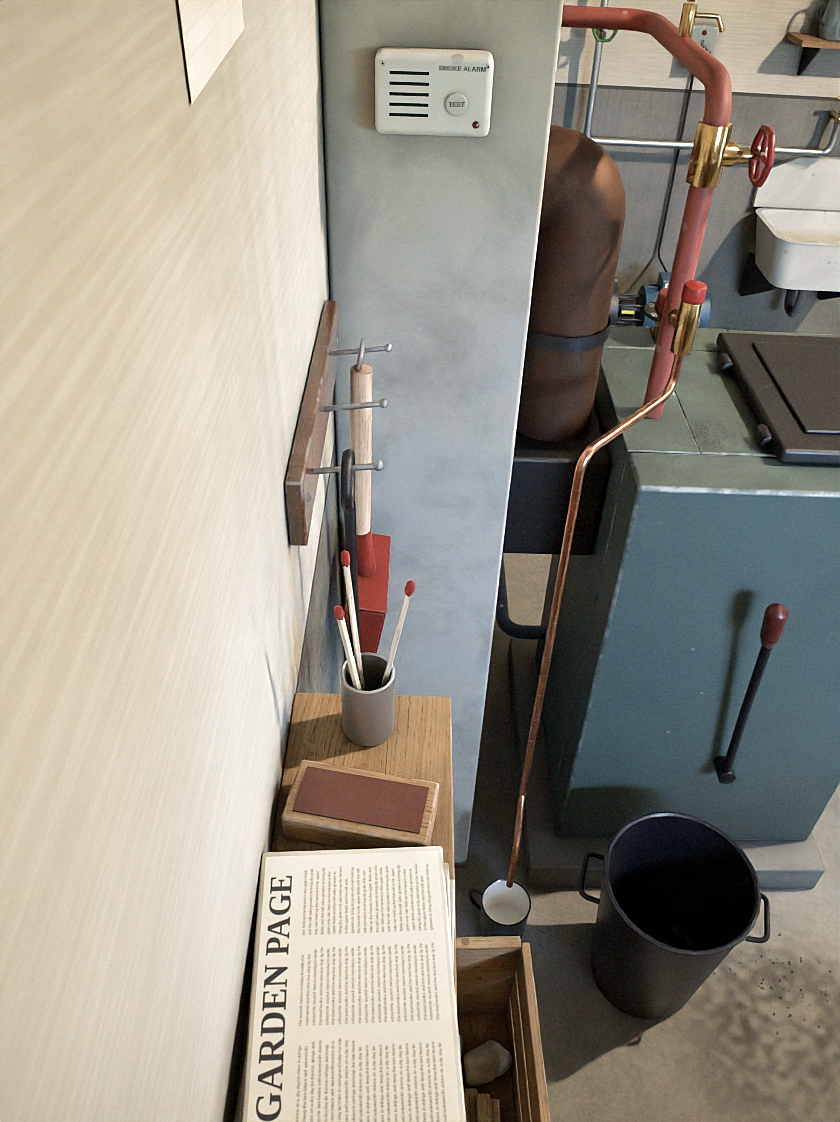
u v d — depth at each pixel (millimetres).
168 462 390
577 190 1226
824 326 3425
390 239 1016
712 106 1128
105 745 316
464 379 1136
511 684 2293
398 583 1370
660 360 1363
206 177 440
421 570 1352
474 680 1516
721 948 1429
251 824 624
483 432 1188
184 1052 439
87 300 287
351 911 637
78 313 279
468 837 1844
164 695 393
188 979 446
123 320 323
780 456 1332
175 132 381
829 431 1357
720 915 1646
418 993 593
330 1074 552
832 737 1663
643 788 1773
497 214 996
